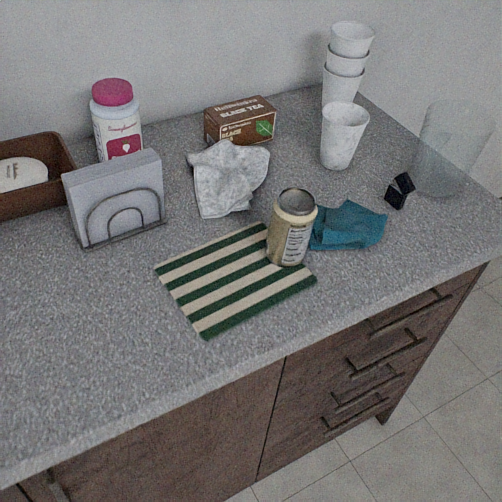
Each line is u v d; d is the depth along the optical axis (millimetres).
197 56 1011
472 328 1856
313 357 889
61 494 656
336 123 973
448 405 1633
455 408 1627
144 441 775
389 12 1185
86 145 986
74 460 703
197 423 831
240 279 764
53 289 734
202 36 986
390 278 789
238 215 870
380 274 794
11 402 610
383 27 1208
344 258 813
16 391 620
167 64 990
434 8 1250
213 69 1050
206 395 774
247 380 813
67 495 746
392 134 1080
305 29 1098
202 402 784
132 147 875
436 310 1057
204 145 1010
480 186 970
